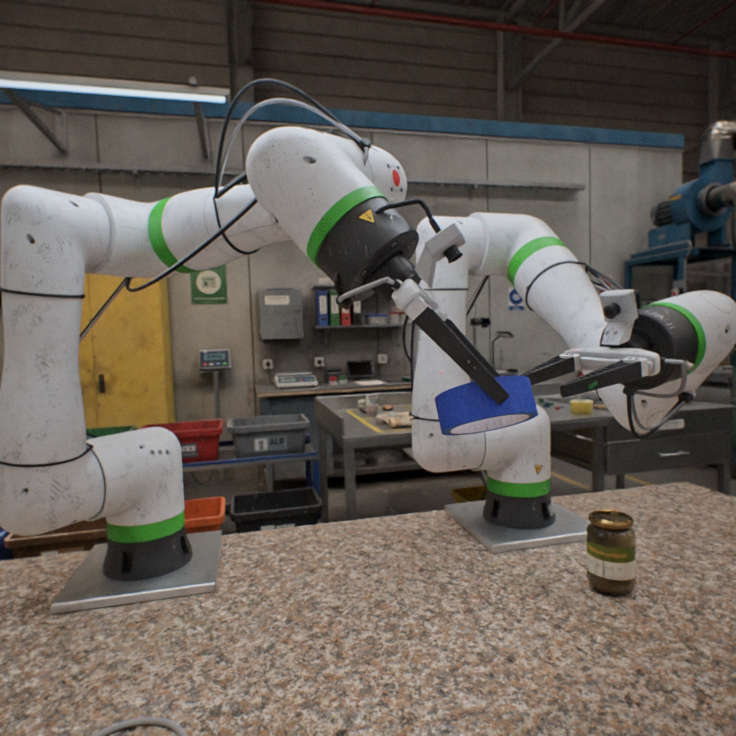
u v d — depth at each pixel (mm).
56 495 782
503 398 464
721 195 4634
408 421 2414
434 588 885
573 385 536
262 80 635
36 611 852
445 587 887
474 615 797
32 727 594
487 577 918
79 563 1032
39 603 878
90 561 1000
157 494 929
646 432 798
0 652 741
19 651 742
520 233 1028
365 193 520
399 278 521
